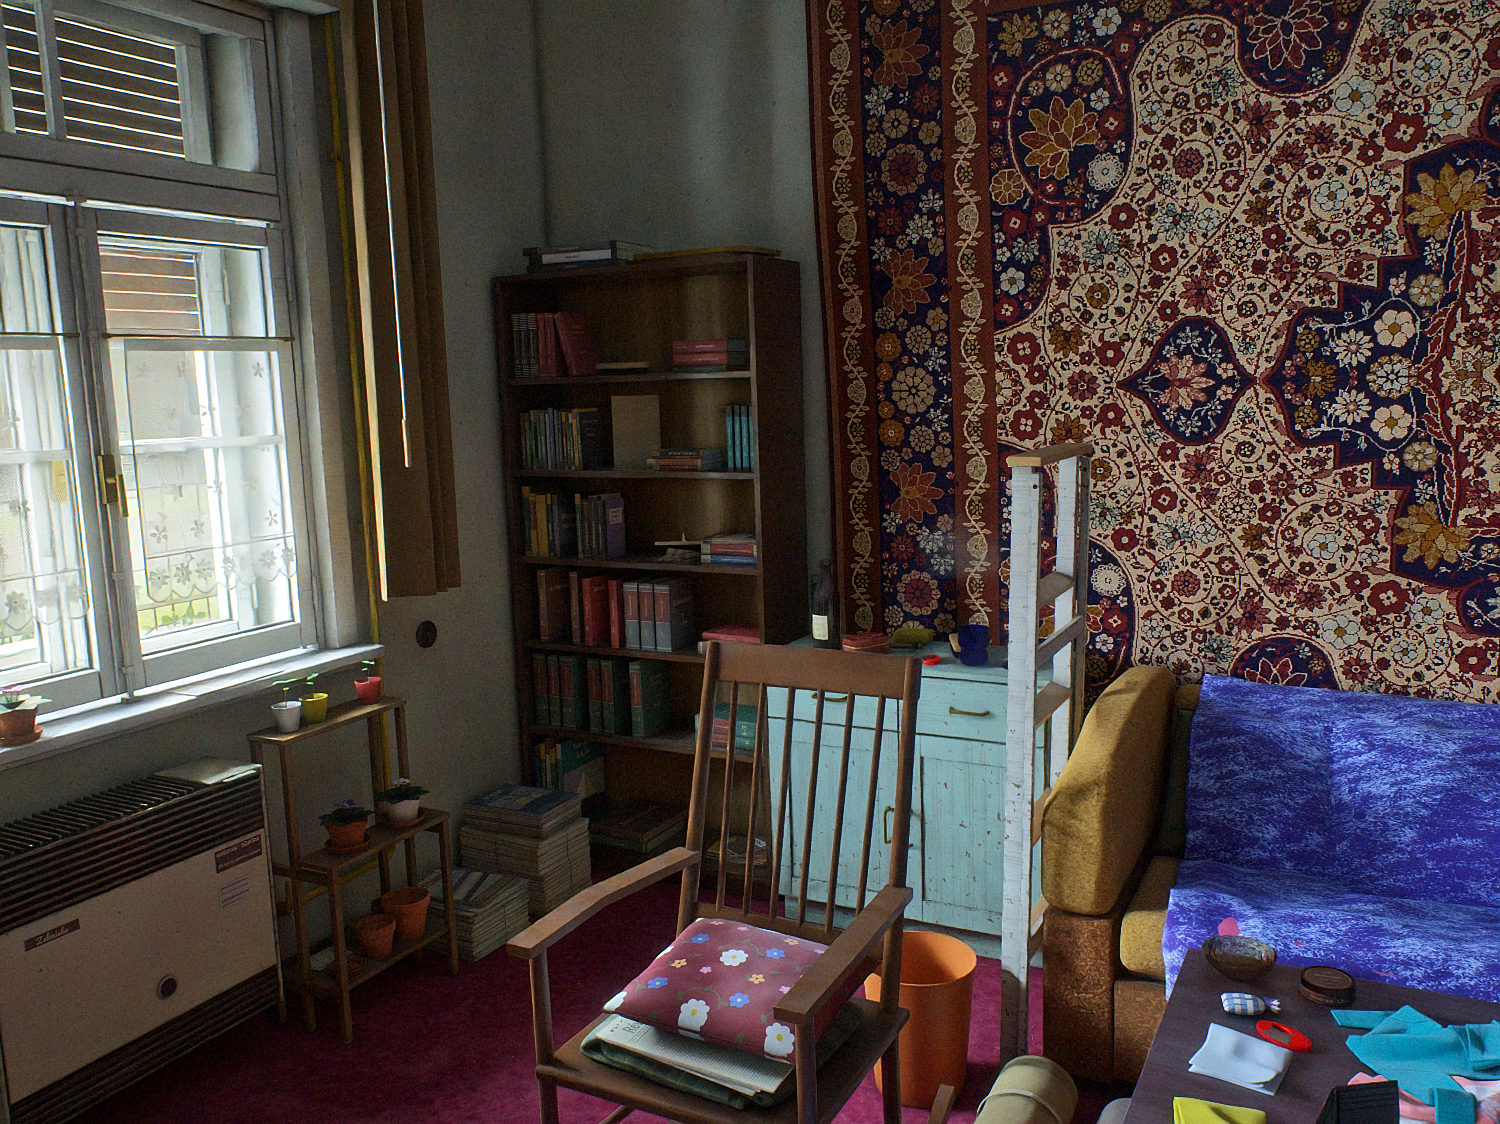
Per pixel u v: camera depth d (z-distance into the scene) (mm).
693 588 3860
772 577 3572
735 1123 1928
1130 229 3201
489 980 3268
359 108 3059
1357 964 2322
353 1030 3034
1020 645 2577
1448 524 2954
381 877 3379
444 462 3339
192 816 2908
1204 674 3265
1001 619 3510
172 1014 2657
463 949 3389
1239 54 3021
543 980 2093
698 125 3764
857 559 3707
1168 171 3141
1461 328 2885
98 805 2607
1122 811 2626
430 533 3249
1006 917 2679
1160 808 3050
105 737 2735
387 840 3064
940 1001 2579
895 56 3434
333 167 3270
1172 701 3163
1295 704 2936
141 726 2812
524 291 3922
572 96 3962
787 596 3665
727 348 3546
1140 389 3249
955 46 3343
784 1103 1977
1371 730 2791
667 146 3825
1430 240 2889
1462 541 2946
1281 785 2766
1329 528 3077
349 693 3392
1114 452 3304
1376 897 2509
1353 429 3022
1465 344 2886
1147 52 3121
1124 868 2664
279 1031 3040
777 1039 1965
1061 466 2873
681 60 3760
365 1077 2824
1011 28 3268
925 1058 2605
